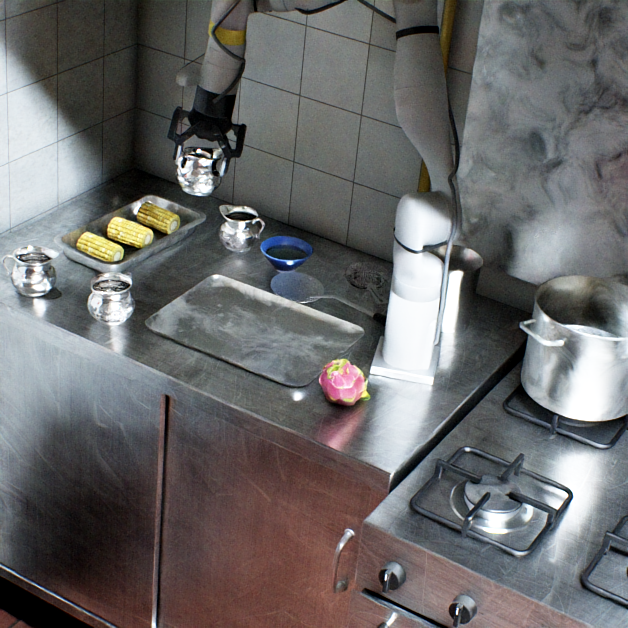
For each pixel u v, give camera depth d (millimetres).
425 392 2459
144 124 3093
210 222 2960
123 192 3046
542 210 2636
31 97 2762
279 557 2543
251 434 2455
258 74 2871
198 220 2874
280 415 2351
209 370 2452
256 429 2361
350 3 2686
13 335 2663
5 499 2888
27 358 2668
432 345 2484
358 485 2366
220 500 2567
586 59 2467
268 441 2439
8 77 2682
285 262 2749
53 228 2865
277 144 2917
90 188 3041
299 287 2738
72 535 2814
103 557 2788
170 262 2787
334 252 2895
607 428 2455
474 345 2618
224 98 2478
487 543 2125
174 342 2522
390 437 2326
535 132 2578
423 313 2432
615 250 2587
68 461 2726
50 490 2794
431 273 2394
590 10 2427
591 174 2551
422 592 2153
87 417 2642
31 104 2769
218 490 2559
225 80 2461
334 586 2436
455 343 2618
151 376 2448
